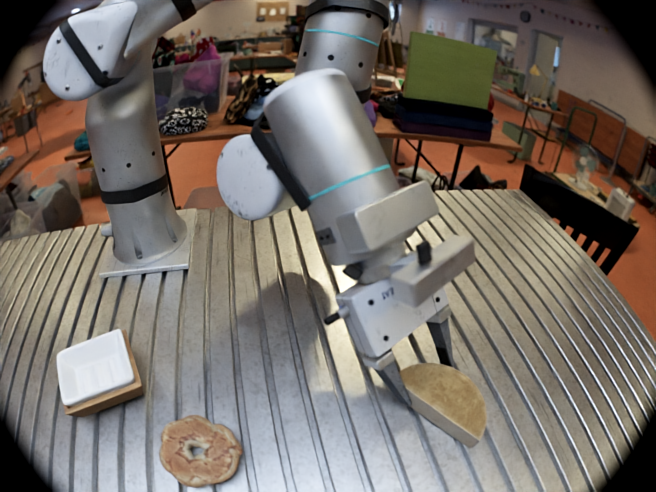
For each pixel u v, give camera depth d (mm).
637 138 3082
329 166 296
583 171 2412
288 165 328
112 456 266
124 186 435
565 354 408
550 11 4066
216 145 3066
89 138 384
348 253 312
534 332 448
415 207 298
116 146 393
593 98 3957
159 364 383
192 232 592
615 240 693
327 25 340
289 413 351
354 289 338
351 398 371
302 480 285
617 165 3633
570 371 390
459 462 298
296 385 382
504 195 807
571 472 253
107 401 298
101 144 384
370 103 1306
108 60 267
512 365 402
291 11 7996
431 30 8362
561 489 238
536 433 312
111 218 477
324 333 454
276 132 317
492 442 316
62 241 565
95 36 240
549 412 334
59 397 313
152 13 259
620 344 408
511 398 360
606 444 268
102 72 273
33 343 359
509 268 570
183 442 282
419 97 1254
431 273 259
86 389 305
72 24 217
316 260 565
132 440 290
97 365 337
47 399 295
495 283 539
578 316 470
